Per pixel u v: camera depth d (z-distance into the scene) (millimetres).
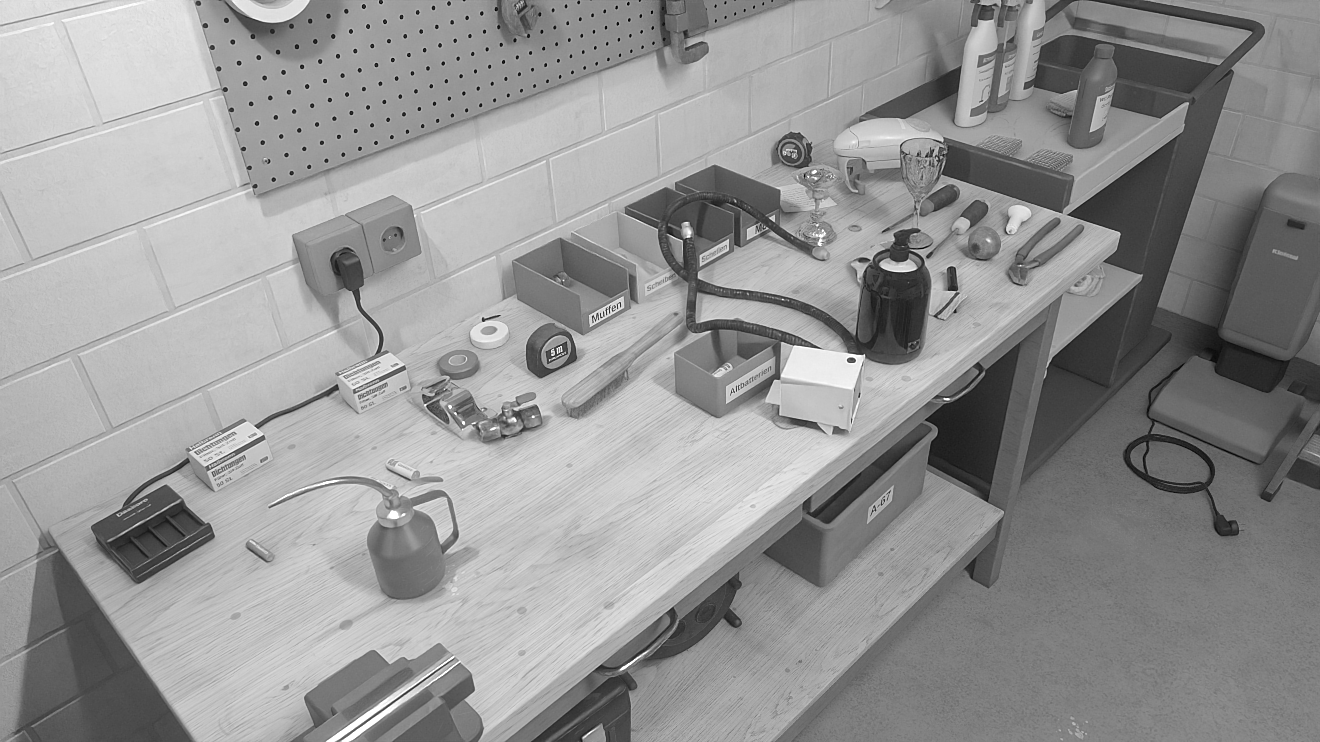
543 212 1682
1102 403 2587
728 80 1881
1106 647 2148
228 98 1216
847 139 1861
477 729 993
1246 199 2694
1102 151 2090
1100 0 2574
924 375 1457
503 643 1095
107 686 1451
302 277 1409
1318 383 2775
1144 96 2217
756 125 1992
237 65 1208
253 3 1155
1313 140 2517
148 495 1268
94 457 1300
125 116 1162
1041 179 1899
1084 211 2441
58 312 1196
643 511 1252
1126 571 2316
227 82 1207
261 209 1326
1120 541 2392
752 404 1418
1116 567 2327
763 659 1859
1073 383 2639
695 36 1771
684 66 1781
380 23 1316
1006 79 2236
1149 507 2479
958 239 1775
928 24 2287
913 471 2101
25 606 1315
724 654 1871
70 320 1210
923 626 2212
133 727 1512
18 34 1056
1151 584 2282
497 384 1480
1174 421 2691
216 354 1363
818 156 2078
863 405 1406
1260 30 2318
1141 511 2469
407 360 1539
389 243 1443
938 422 2372
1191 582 2282
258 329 1393
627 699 1625
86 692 1433
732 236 1750
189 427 1379
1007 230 1777
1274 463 2589
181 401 1356
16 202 1118
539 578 1169
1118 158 1987
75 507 1309
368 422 1419
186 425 1374
